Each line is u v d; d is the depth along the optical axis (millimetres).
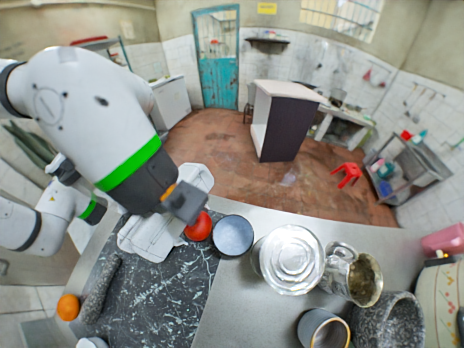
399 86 806
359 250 201
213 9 1045
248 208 301
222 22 2849
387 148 1163
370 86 1170
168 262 209
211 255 227
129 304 132
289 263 130
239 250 222
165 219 164
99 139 65
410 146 639
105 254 191
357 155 1622
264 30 1184
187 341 105
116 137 76
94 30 508
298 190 1219
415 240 160
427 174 437
